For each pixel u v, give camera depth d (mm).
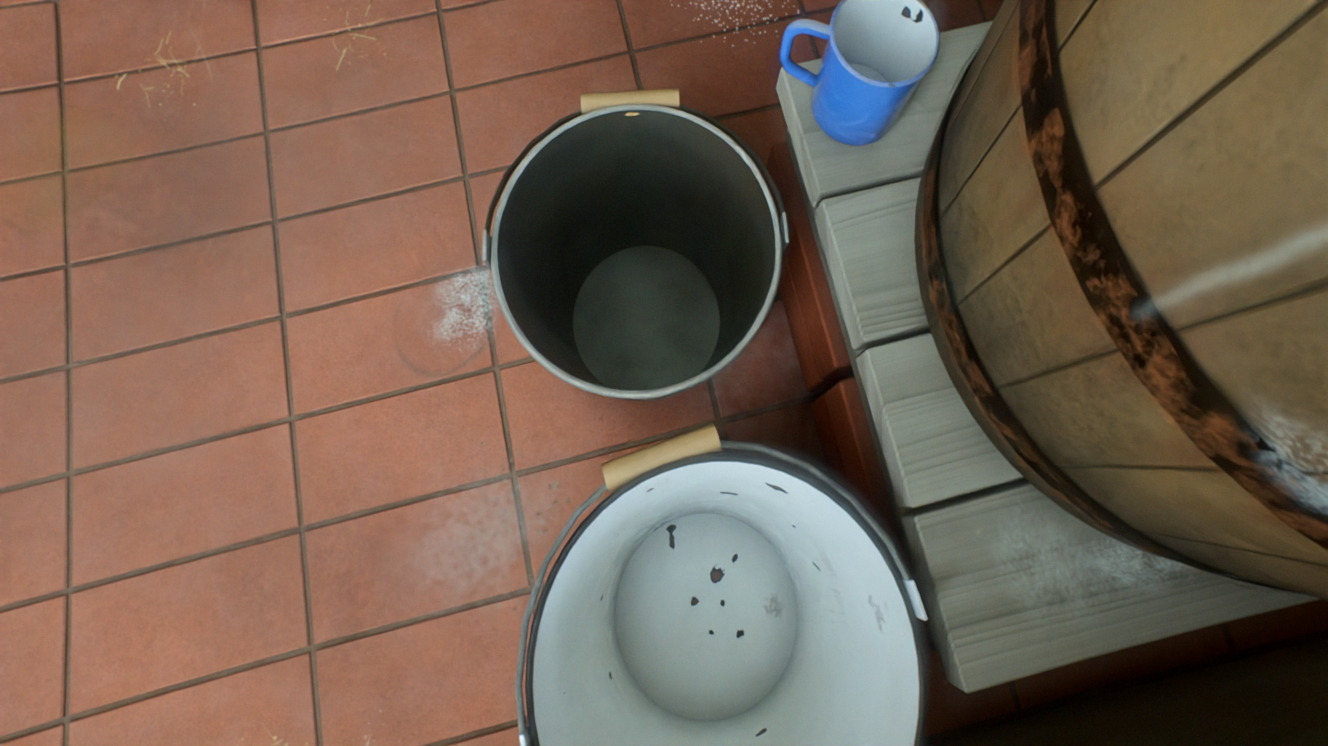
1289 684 604
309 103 812
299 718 655
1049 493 450
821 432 704
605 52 832
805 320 673
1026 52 298
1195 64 205
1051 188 291
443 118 810
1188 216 223
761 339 748
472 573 687
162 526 696
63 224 774
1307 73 174
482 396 730
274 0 846
